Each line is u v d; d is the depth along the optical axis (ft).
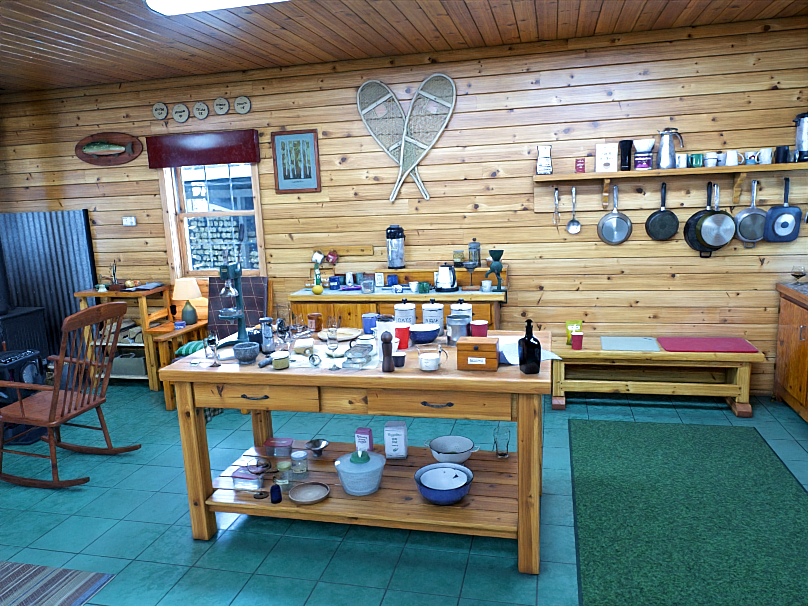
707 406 14.904
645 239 15.384
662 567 8.809
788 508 10.201
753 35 13.997
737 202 14.679
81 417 16.106
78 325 11.603
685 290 15.415
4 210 19.723
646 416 14.465
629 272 15.626
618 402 15.439
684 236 15.093
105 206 18.825
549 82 15.197
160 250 18.674
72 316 11.369
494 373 8.517
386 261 17.090
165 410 16.351
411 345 10.232
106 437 13.483
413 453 11.350
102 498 11.651
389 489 10.030
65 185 19.011
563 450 12.828
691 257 15.217
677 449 12.590
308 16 12.009
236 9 11.353
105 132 18.264
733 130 14.473
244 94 17.092
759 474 11.394
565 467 12.063
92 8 10.909
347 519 9.465
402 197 16.616
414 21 12.714
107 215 18.869
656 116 14.799
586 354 14.783
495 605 8.199
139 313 19.288
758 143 14.394
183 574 9.182
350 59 16.108
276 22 12.331
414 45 14.859
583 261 15.838
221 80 17.107
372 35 13.711
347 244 17.242
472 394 8.466
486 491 9.821
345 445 11.844
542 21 13.173
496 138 15.748
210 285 17.725
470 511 9.241
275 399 9.206
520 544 8.764
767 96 14.167
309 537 10.017
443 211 16.430
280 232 17.645
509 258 16.265
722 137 14.544
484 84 15.561
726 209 14.825
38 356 14.818
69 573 9.304
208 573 9.180
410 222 16.700
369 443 11.270
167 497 11.576
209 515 10.071
